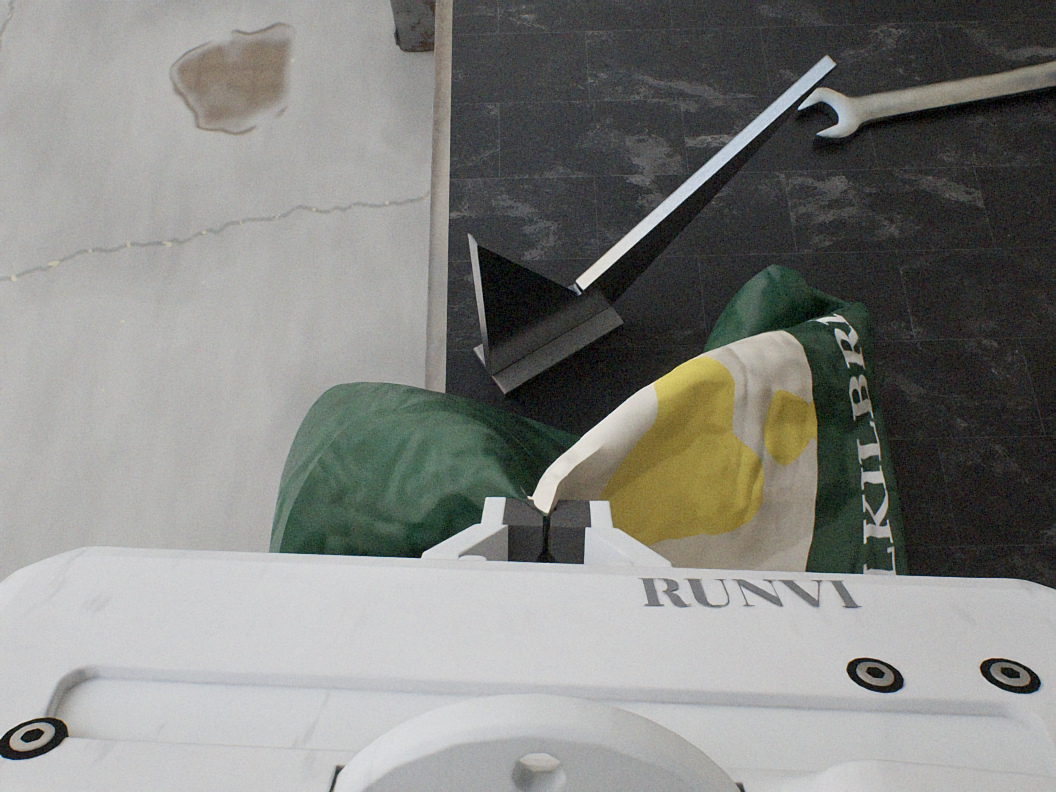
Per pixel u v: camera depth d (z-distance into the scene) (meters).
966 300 0.413
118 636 0.139
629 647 0.138
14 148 1.480
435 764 0.102
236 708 0.127
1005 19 0.481
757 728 0.124
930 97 0.452
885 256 0.423
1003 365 0.400
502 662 0.134
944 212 0.433
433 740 0.102
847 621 0.146
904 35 0.478
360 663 0.134
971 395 0.394
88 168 1.460
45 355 1.324
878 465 0.317
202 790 0.108
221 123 1.492
